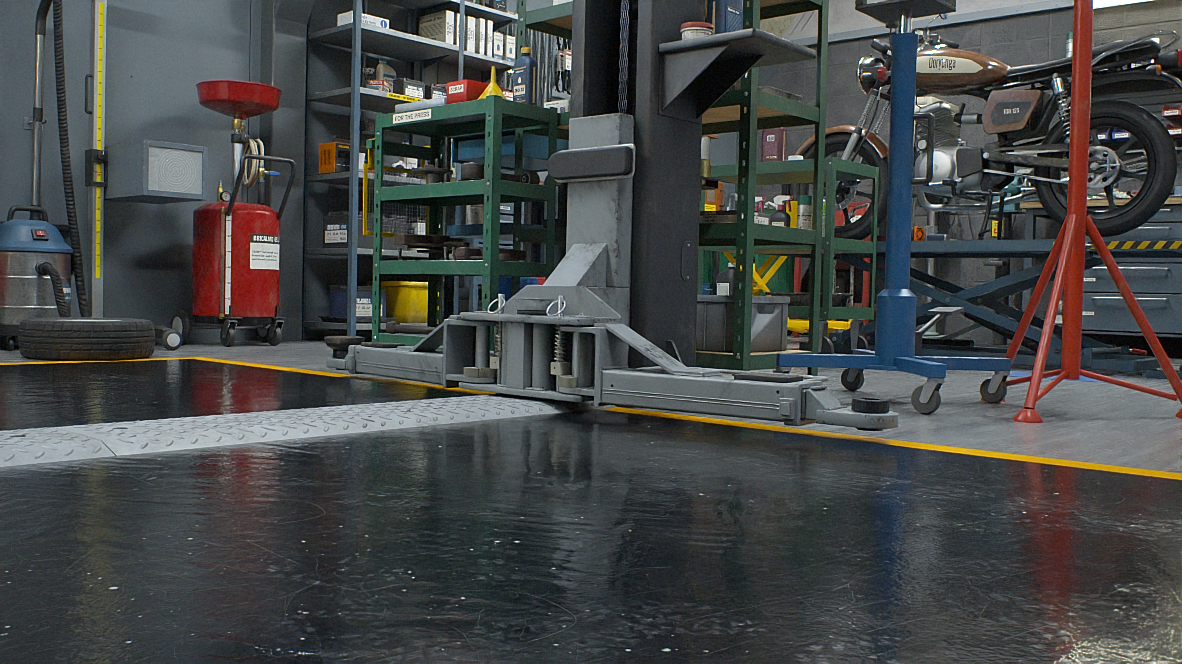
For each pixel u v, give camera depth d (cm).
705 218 316.3
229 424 202.9
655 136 278.1
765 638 89.8
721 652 86.0
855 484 165.2
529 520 133.9
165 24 497.1
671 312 286.7
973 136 721.7
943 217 737.2
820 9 331.3
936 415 266.7
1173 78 434.3
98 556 110.4
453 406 244.0
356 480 158.4
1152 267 581.5
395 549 117.3
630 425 232.4
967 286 726.4
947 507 148.3
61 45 438.7
